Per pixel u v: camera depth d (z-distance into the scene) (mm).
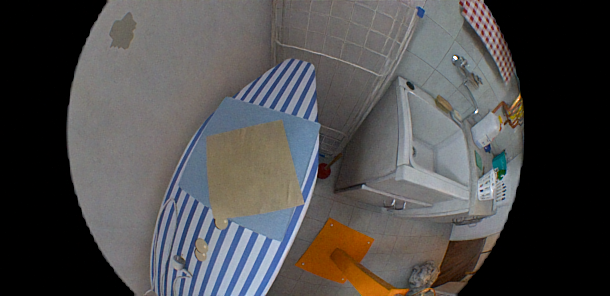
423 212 577
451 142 509
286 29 589
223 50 386
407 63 468
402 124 425
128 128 159
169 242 193
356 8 384
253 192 287
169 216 231
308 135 354
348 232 932
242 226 250
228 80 484
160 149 273
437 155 615
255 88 420
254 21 448
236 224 252
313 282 719
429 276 364
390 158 441
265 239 242
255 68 631
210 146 328
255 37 513
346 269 550
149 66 171
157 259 145
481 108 291
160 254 161
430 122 545
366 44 507
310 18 501
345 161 1047
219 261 201
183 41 231
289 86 427
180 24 193
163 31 161
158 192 272
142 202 202
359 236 909
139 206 187
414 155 640
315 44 616
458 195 274
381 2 312
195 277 159
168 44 194
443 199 406
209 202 267
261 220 261
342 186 870
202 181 288
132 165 177
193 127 391
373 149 623
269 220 262
